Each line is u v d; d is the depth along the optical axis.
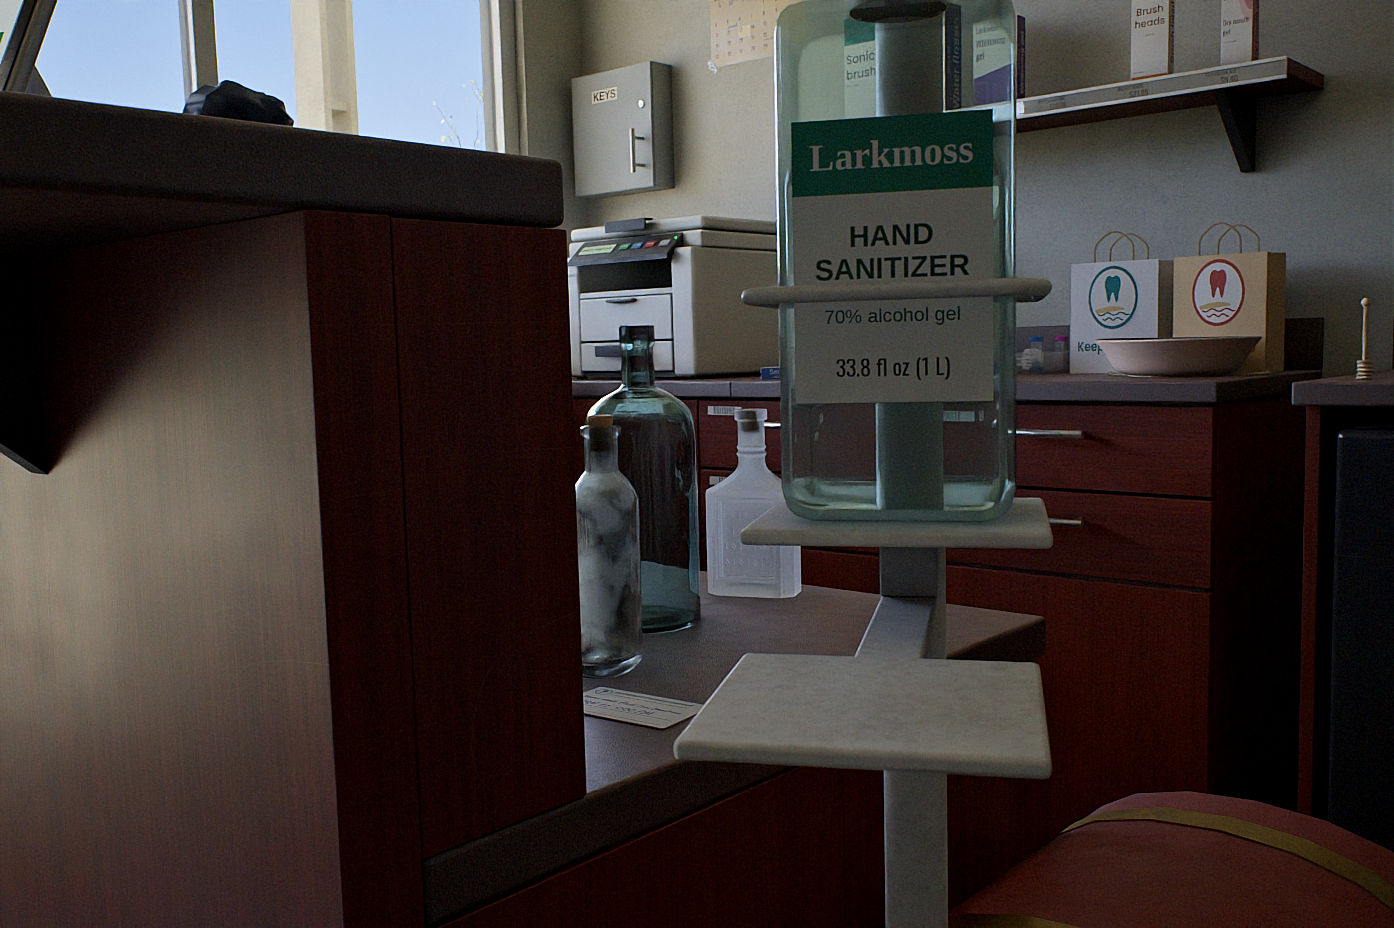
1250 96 2.178
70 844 0.706
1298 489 2.133
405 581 0.533
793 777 0.749
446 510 0.547
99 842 0.678
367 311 0.513
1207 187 2.274
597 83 3.161
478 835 0.570
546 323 0.585
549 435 0.590
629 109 3.096
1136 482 1.899
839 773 0.785
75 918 0.711
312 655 0.515
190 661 0.588
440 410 0.542
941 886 0.556
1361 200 2.110
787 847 0.747
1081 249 2.442
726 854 0.704
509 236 0.566
